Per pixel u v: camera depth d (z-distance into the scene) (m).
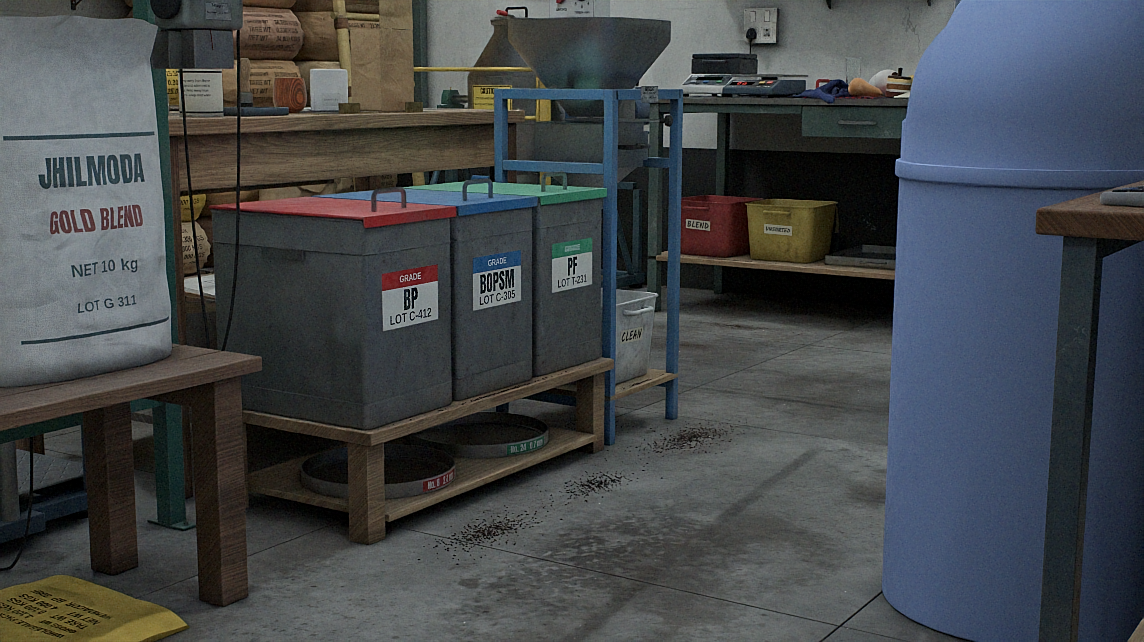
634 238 6.087
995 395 2.183
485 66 5.720
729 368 4.400
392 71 3.705
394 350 2.722
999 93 2.118
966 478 2.229
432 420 2.811
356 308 2.648
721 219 5.323
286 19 5.981
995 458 2.197
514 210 3.019
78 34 2.156
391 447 3.153
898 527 2.370
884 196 5.566
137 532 2.791
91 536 2.562
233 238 2.796
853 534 2.794
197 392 2.355
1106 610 2.218
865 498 3.035
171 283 2.756
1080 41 2.086
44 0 5.836
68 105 2.161
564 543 2.732
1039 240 2.121
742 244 5.428
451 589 2.484
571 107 3.520
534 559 2.640
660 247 5.448
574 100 3.499
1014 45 2.116
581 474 3.210
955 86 2.170
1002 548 2.213
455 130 3.691
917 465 2.305
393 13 3.688
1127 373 2.157
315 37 6.225
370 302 2.649
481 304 2.953
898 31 5.444
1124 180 2.092
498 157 3.521
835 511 2.942
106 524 2.534
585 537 2.768
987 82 2.130
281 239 2.726
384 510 2.743
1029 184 2.107
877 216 5.594
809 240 5.183
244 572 2.430
